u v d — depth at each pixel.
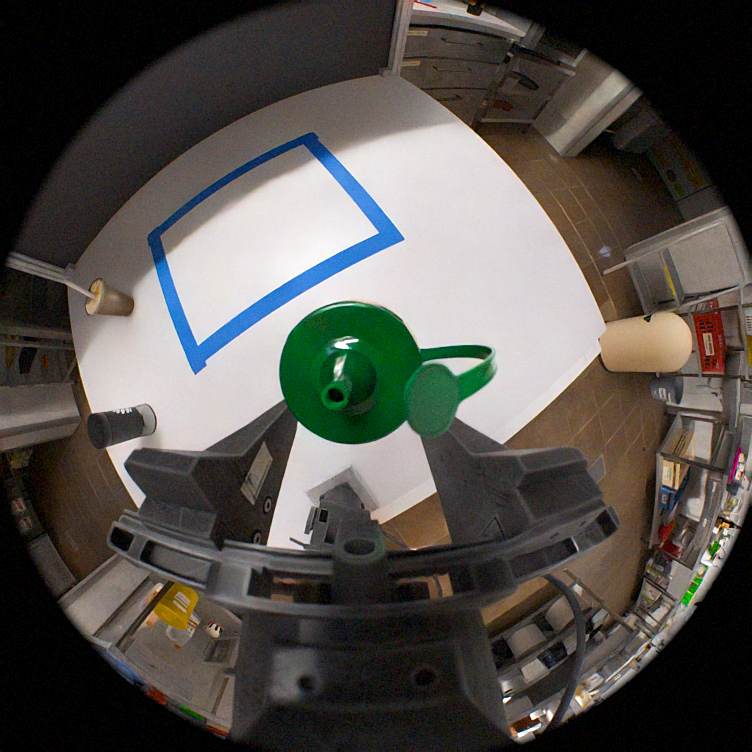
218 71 0.167
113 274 0.322
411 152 0.370
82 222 0.235
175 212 0.333
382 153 0.365
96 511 0.950
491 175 0.385
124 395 0.337
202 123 0.278
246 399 0.362
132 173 0.259
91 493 0.947
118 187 0.257
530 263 0.395
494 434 0.401
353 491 0.352
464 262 0.384
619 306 1.230
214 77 0.177
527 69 0.677
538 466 0.050
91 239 0.297
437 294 0.382
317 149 0.354
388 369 0.091
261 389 0.364
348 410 0.093
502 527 0.055
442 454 0.096
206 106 0.240
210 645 0.826
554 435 1.195
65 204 0.154
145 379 0.342
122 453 0.338
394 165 0.368
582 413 1.212
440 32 0.286
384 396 0.093
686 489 1.117
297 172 0.354
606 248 1.214
